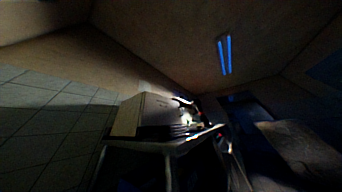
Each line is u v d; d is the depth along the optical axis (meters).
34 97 0.385
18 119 0.331
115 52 0.963
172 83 1.970
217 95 2.911
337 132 1.372
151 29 0.964
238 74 2.052
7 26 0.357
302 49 1.437
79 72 0.580
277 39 1.215
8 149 0.292
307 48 1.372
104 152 0.435
